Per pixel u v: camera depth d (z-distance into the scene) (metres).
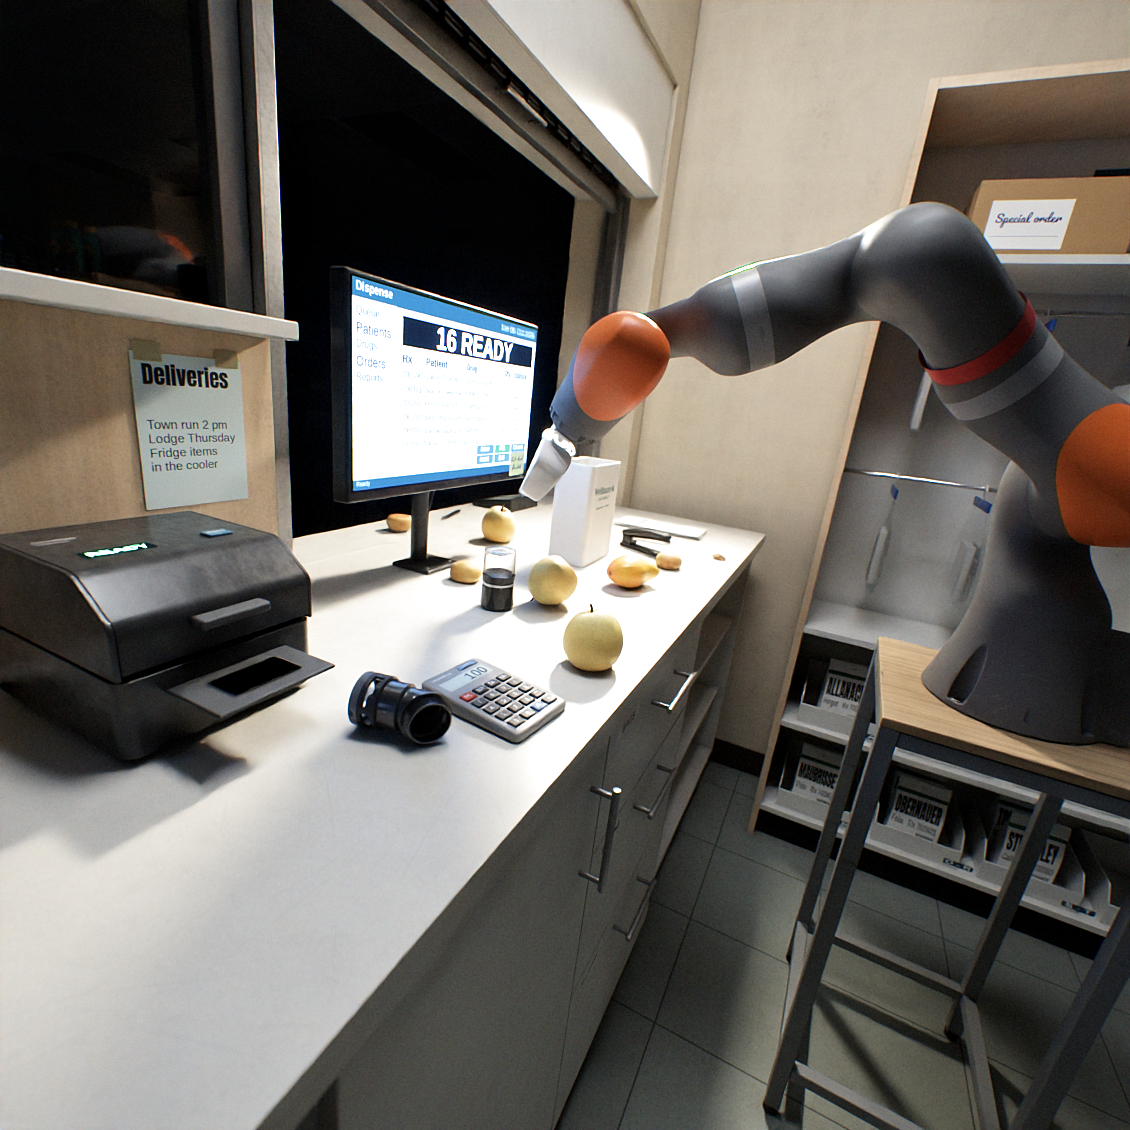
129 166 5.344
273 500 0.895
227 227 0.773
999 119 1.345
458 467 1.079
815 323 0.775
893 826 1.713
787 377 1.802
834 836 1.301
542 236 6.245
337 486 0.858
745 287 0.756
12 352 0.587
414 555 1.148
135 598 0.497
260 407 0.841
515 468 1.262
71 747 0.531
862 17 1.531
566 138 1.477
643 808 0.950
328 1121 0.365
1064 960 1.516
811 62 1.600
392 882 0.426
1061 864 1.636
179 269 6.993
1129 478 0.722
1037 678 0.840
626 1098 1.111
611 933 1.036
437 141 4.048
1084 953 1.531
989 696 0.870
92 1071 0.297
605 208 1.771
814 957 0.993
